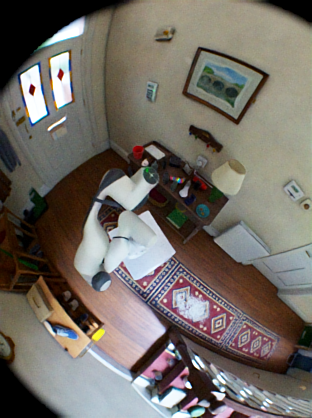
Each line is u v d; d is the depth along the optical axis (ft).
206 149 3.342
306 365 3.226
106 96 3.697
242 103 2.006
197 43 1.188
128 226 2.117
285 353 4.953
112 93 3.436
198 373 1.632
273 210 3.428
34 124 1.798
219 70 1.624
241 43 0.884
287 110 1.571
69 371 1.114
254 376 2.759
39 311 1.690
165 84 2.448
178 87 2.391
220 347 4.516
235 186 2.794
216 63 1.505
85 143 4.971
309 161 1.951
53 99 1.797
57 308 2.195
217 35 0.876
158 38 1.144
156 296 4.758
